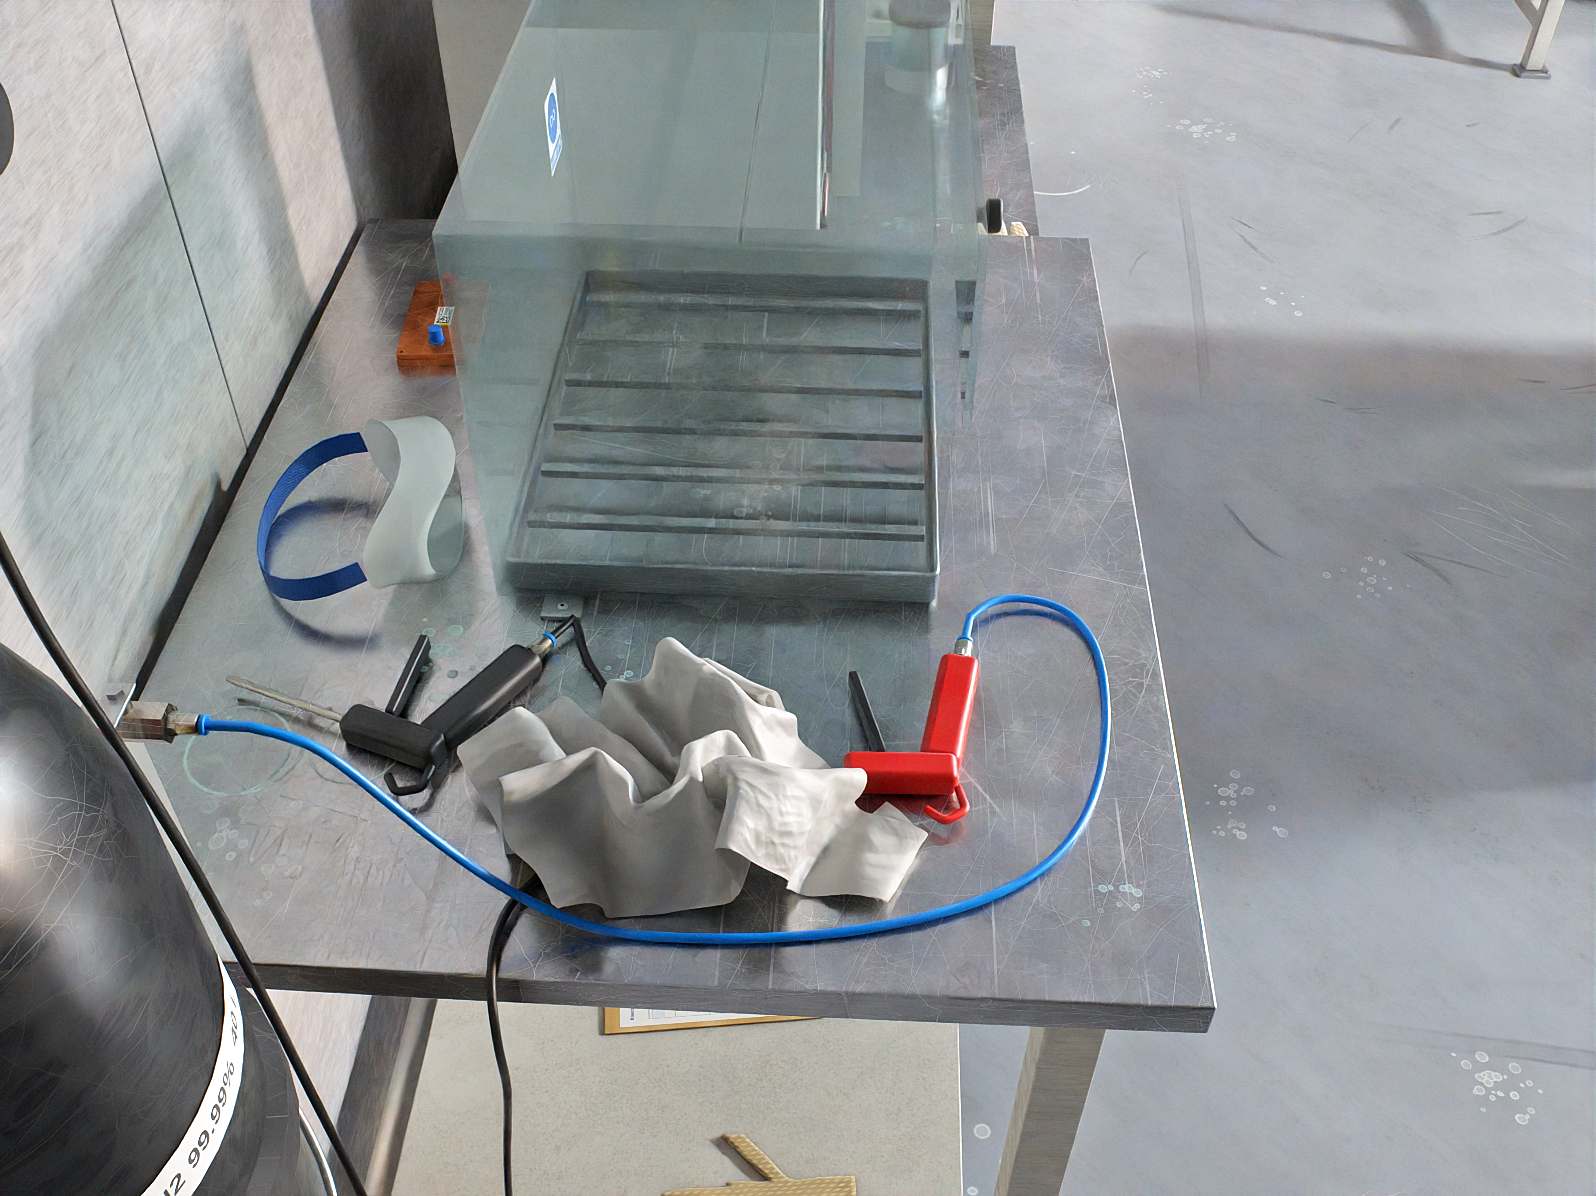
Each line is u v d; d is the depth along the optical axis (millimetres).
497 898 948
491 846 977
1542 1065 1795
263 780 1014
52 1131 509
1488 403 2731
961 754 1012
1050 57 3729
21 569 924
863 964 916
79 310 982
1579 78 3685
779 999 910
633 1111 1541
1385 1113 1753
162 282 1100
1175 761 1029
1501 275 3037
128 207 1042
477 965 914
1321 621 2331
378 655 1097
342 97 1466
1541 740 2160
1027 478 1241
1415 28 3878
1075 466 1253
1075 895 951
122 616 1059
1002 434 1282
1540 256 3091
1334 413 2706
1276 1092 1773
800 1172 1496
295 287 1365
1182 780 2108
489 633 1113
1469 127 3491
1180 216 3189
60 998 495
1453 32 3864
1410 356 2833
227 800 1002
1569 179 3322
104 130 1003
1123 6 3952
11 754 490
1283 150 3400
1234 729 2174
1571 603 2361
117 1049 528
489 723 1051
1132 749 1037
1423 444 2644
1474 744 2155
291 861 967
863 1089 1560
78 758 523
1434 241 3127
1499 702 2212
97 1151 534
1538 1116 1749
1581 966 1893
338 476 1240
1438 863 2007
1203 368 2800
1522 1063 1798
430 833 880
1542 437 2661
